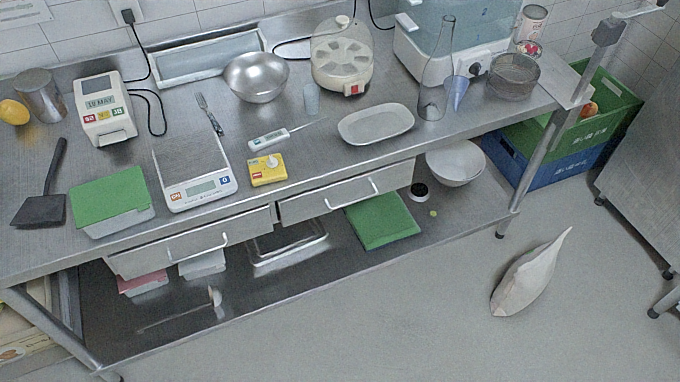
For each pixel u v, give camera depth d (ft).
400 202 6.374
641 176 6.136
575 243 6.819
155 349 5.235
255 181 3.846
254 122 4.352
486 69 4.742
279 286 5.689
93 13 4.221
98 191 3.580
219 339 5.966
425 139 4.222
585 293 6.347
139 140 4.214
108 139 4.050
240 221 3.983
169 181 3.801
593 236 6.891
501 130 7.265
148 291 5.650
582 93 4.399
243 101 4.525
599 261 6.641
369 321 6.109
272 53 4.559
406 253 5.965
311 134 4.260
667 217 5.963
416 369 5.742
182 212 3.741
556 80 4.692
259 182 3.859
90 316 5.460
